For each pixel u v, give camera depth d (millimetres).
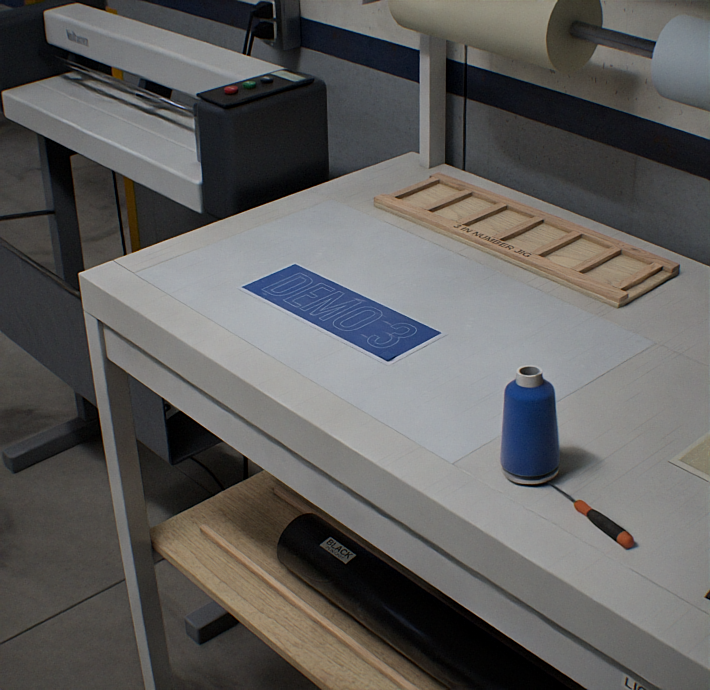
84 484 2838
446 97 2050
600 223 1859
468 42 1691
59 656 2336
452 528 1260
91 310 1755
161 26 2650
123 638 2383
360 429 1384
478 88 1985
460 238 1802
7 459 2868
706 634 1076
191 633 2368
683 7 1624
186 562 1948
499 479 1295
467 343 1549
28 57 2505
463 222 1828
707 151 1682
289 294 1671
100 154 2236
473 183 2003
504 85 1939
